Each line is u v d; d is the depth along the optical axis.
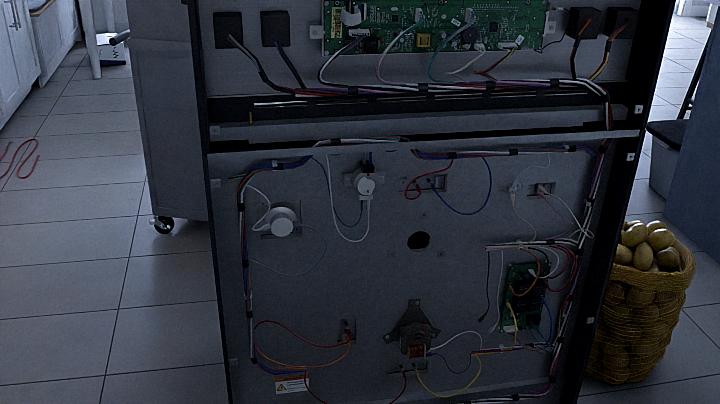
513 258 1.293
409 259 1.243
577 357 1.419
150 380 1.792
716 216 2.370
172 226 2.455
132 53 2.130
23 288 2.141
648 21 1.070
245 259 1.144
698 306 2.151
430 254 1.247
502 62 1.090
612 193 1.238
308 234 1.172
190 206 2.388
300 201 1.150
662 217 2.681
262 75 0.969
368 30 0.990
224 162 1.073
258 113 1.042
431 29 1.017
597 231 1.302
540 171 1.206
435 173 1.163
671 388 1.810
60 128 3.356
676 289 1.632
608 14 1.078
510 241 1.271
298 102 1.105
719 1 2.179
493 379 1.451
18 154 3.065
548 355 1.449
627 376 1.779
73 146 3.160
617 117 1.153
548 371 1.475
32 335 1.937
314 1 0.981
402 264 1.246
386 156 1.127
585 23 1.043
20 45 3.513
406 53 1.029
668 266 1.724
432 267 1.263
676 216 2.599
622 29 1.056
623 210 1.200
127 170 2.940
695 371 1.872
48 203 2.654
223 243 1.146
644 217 2.678
